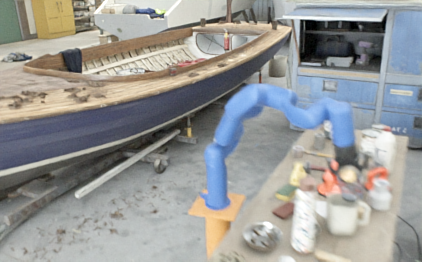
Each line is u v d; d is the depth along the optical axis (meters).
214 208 1.851
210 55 6.637
